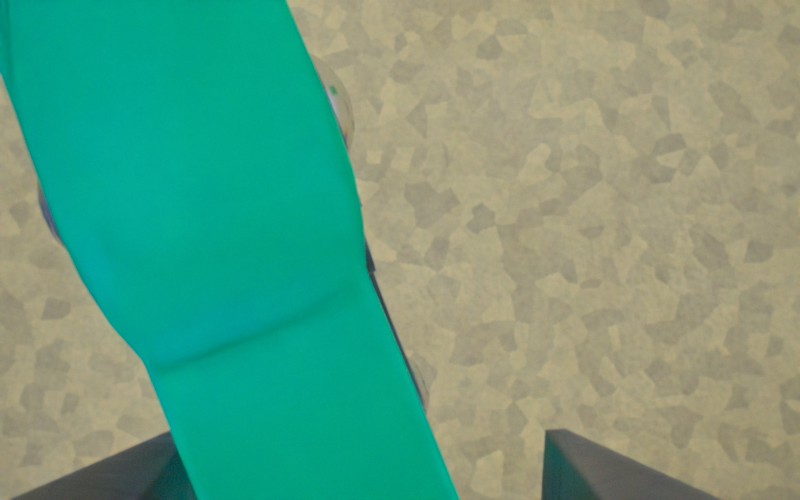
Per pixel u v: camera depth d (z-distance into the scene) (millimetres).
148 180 111
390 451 112
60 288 367
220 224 110
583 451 136
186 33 113
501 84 368
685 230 366
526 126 368
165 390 112
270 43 113
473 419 364
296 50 114
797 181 366
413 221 367
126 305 111
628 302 365
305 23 369
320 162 112
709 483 363
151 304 111
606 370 364
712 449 363
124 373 366
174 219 110
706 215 366
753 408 363
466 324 365
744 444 363
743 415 363
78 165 112
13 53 115
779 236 365
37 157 113
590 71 368
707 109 367
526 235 366
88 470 130
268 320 112
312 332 113
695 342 364
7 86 116
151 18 113
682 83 368
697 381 364
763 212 366
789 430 363
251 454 112
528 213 366
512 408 364
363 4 370
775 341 364
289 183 111
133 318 111
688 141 367
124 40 113
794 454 363
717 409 364
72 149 112
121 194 111
